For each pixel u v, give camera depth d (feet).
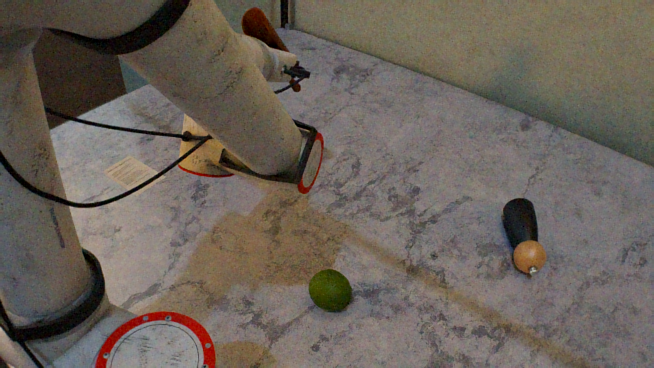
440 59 4.518
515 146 3.633
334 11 5.029
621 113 3.640
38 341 1.346
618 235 2.881
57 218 1.269
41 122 1.149
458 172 3.344
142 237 2.749
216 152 1.913
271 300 2.442
